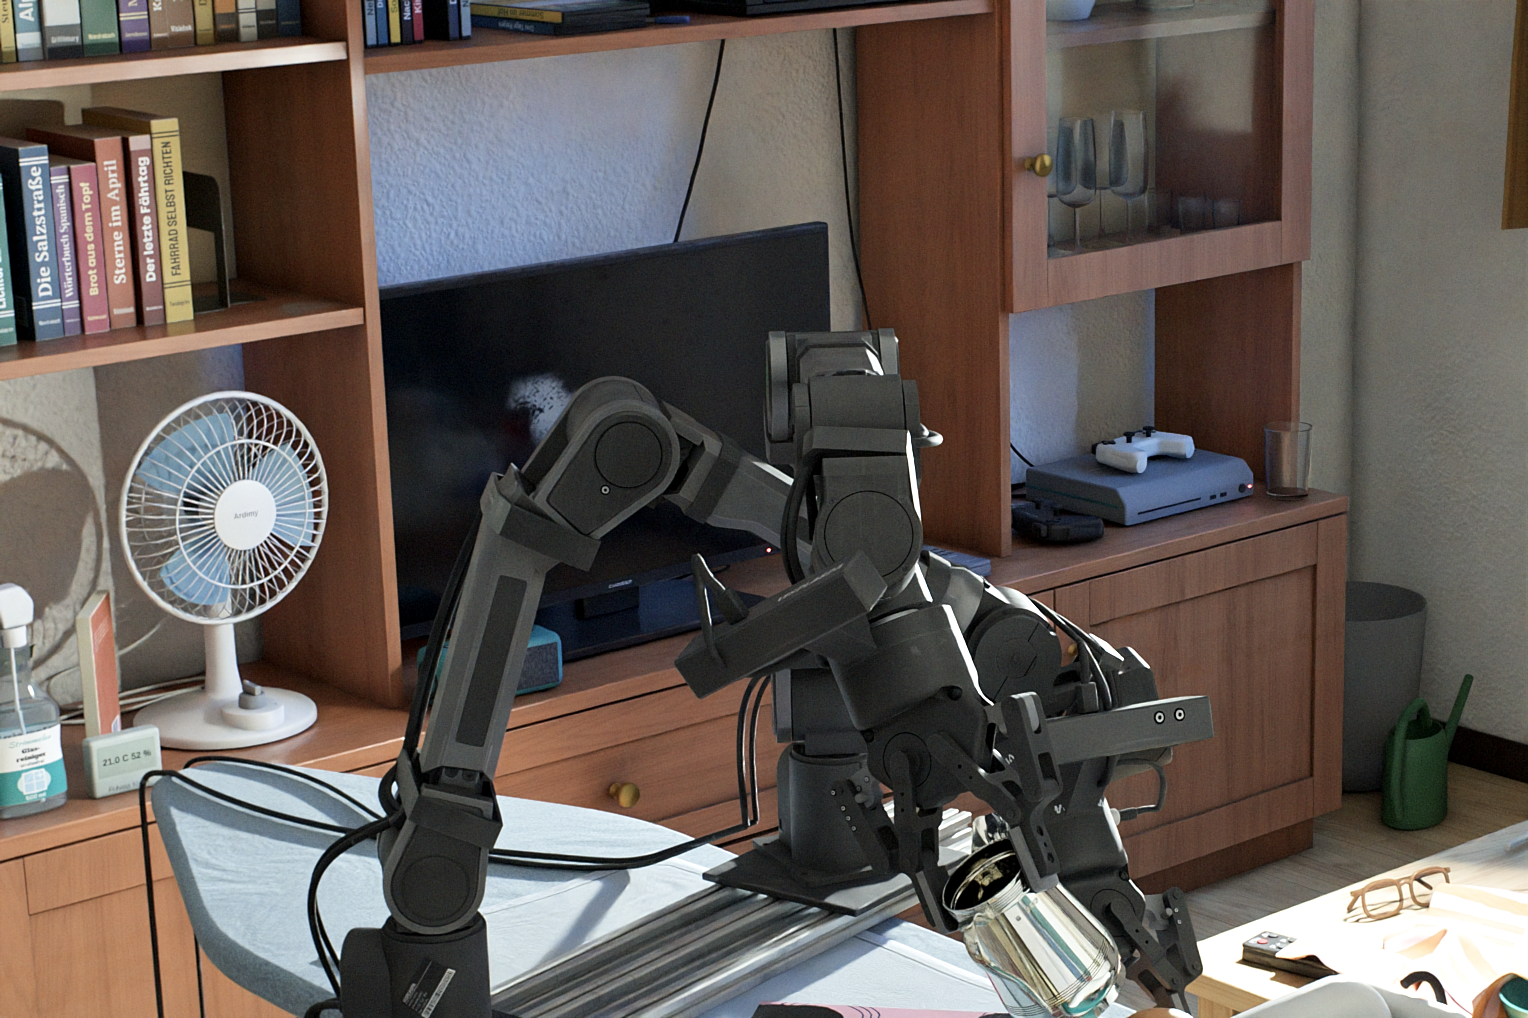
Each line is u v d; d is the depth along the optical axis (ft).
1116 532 15.469
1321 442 17.988
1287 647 16.066
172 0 12.007
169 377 13.116
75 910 11.782
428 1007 6.604
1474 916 11.569
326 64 12.341
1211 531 15.488
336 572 13.011
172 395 13.141
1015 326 16.241
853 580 5.710
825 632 5.764
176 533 12.469
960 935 14.867
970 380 14.958
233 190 13.021
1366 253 17.817
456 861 6.502
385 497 12.697
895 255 15.171
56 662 13.020
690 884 7.906
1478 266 17.268
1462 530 17.700
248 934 7.632
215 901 7.841
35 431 12.766
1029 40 14.447
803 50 14.993
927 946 7.517
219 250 12.430
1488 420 17.421
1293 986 11.046
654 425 6.356
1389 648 17.293
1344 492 18.203
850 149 15.297
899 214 15.094
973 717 6.011
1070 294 14.923
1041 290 14.793
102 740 11.866
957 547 15.231
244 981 7.522
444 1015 6.615
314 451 12.609
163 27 11.971
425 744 6.573
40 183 11.781
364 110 12.301
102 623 12.187
